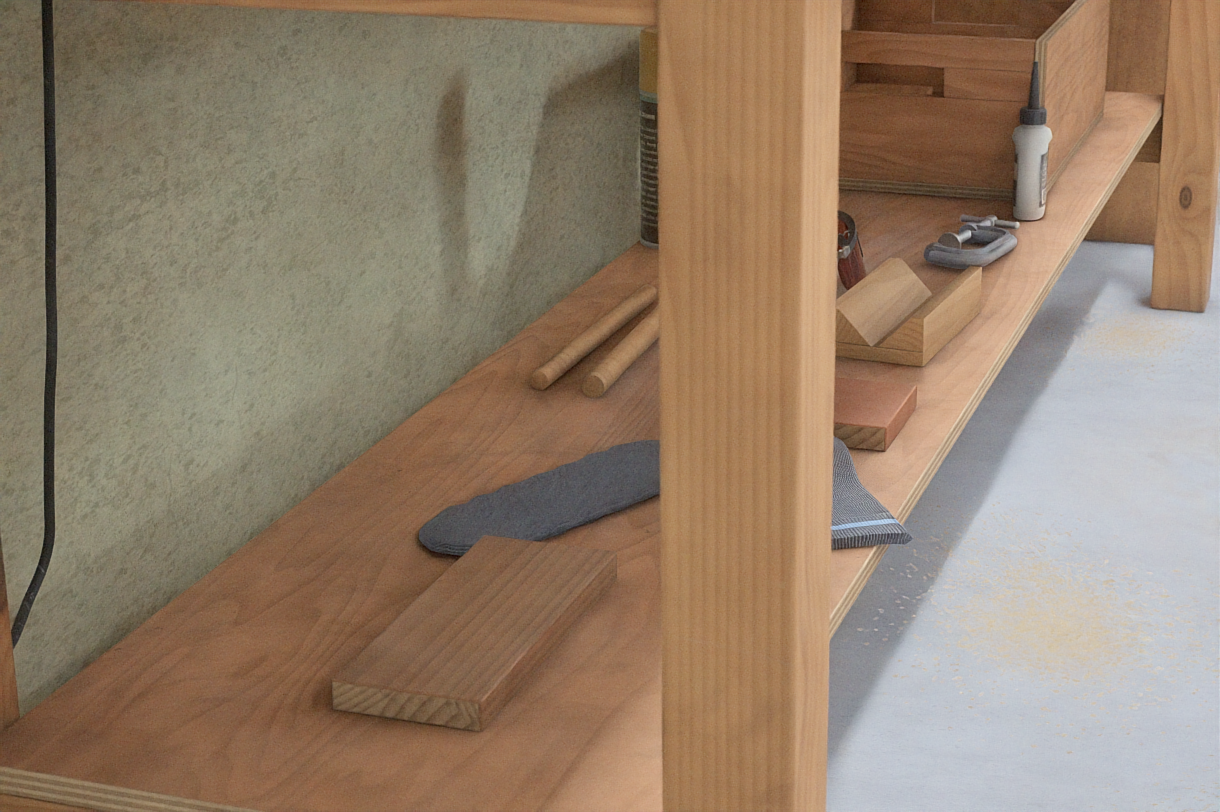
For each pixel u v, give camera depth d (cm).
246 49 181.1
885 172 238.0
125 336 168.3
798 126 97.8
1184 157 277.9
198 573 182.0
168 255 173.0
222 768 123.7
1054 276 211.5
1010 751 177.8
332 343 200.4
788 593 104.7
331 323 199.9
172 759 124.7
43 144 156.1
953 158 235.2
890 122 236.2
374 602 143.7
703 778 109.2
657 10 98.4
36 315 157.3
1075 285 294.9
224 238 180.7
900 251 217.5
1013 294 203.9
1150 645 195.1
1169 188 279.7
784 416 102.1
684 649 107.4
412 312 215.6
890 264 198.7
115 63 163.5
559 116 246.4
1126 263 304.1
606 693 131.5
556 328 196.3
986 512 223.5
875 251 217.6
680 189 100.4
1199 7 272.0
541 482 160.2
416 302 216.2
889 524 152.4
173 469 176.8
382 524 155.7
